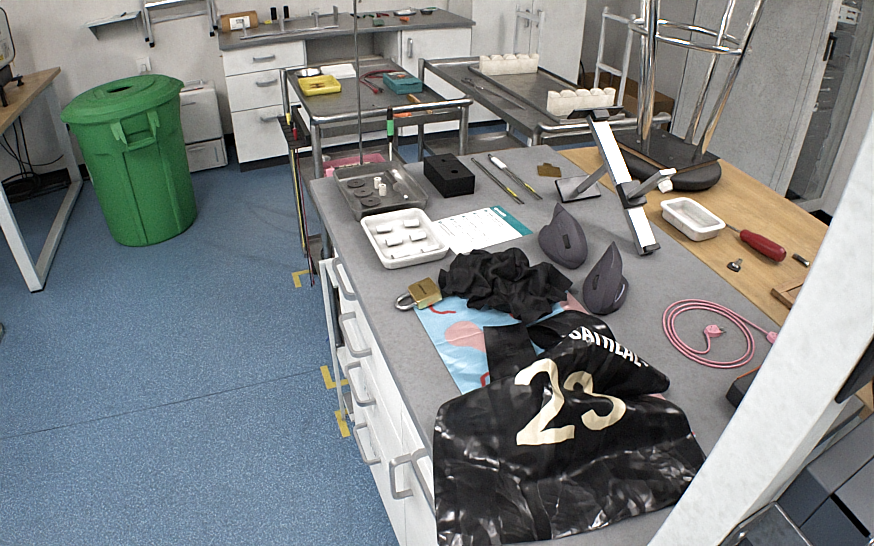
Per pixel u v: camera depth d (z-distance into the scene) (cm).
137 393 168.7
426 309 71.1
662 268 79.2
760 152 237.2
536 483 49.3
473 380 60.8
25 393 164.4
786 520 19.5
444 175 95.8
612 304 68.2
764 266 85.1
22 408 158.7
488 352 63.9
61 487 135.4
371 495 141.7
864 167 12.0
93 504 132.3
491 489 47.8
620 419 50.8
